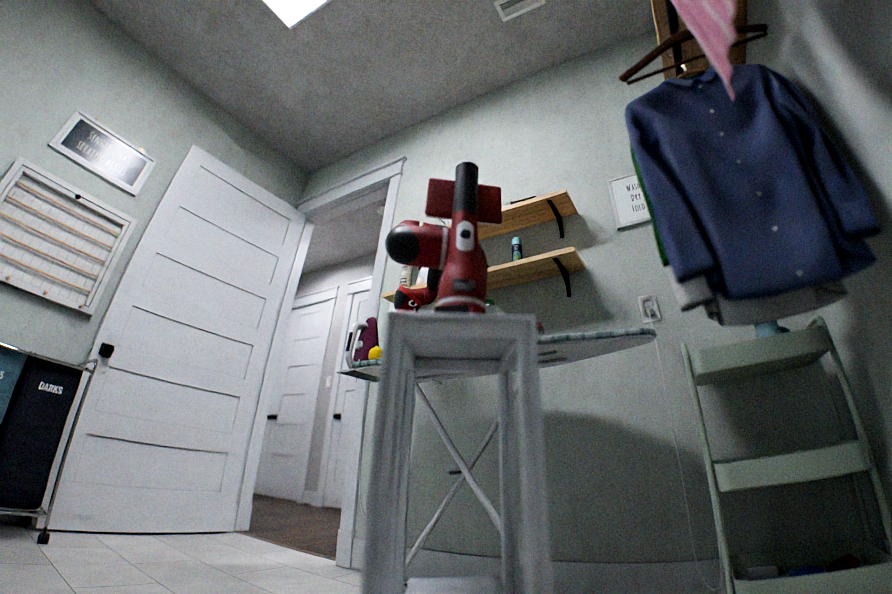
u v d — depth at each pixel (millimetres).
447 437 1312
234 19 2182
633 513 1219
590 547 1216
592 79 2432
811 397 1153
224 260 2421
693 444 1251
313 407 4043
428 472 1613
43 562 825
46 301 1492
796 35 883
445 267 1068
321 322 4708
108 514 1372
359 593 1197
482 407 1666
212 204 2431
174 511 1657
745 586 765
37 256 1487
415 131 3049
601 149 2105
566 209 1930
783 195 807
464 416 1680
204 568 1213
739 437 1197
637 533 1180
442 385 1808
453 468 1577
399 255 1109
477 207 1238
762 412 1202
